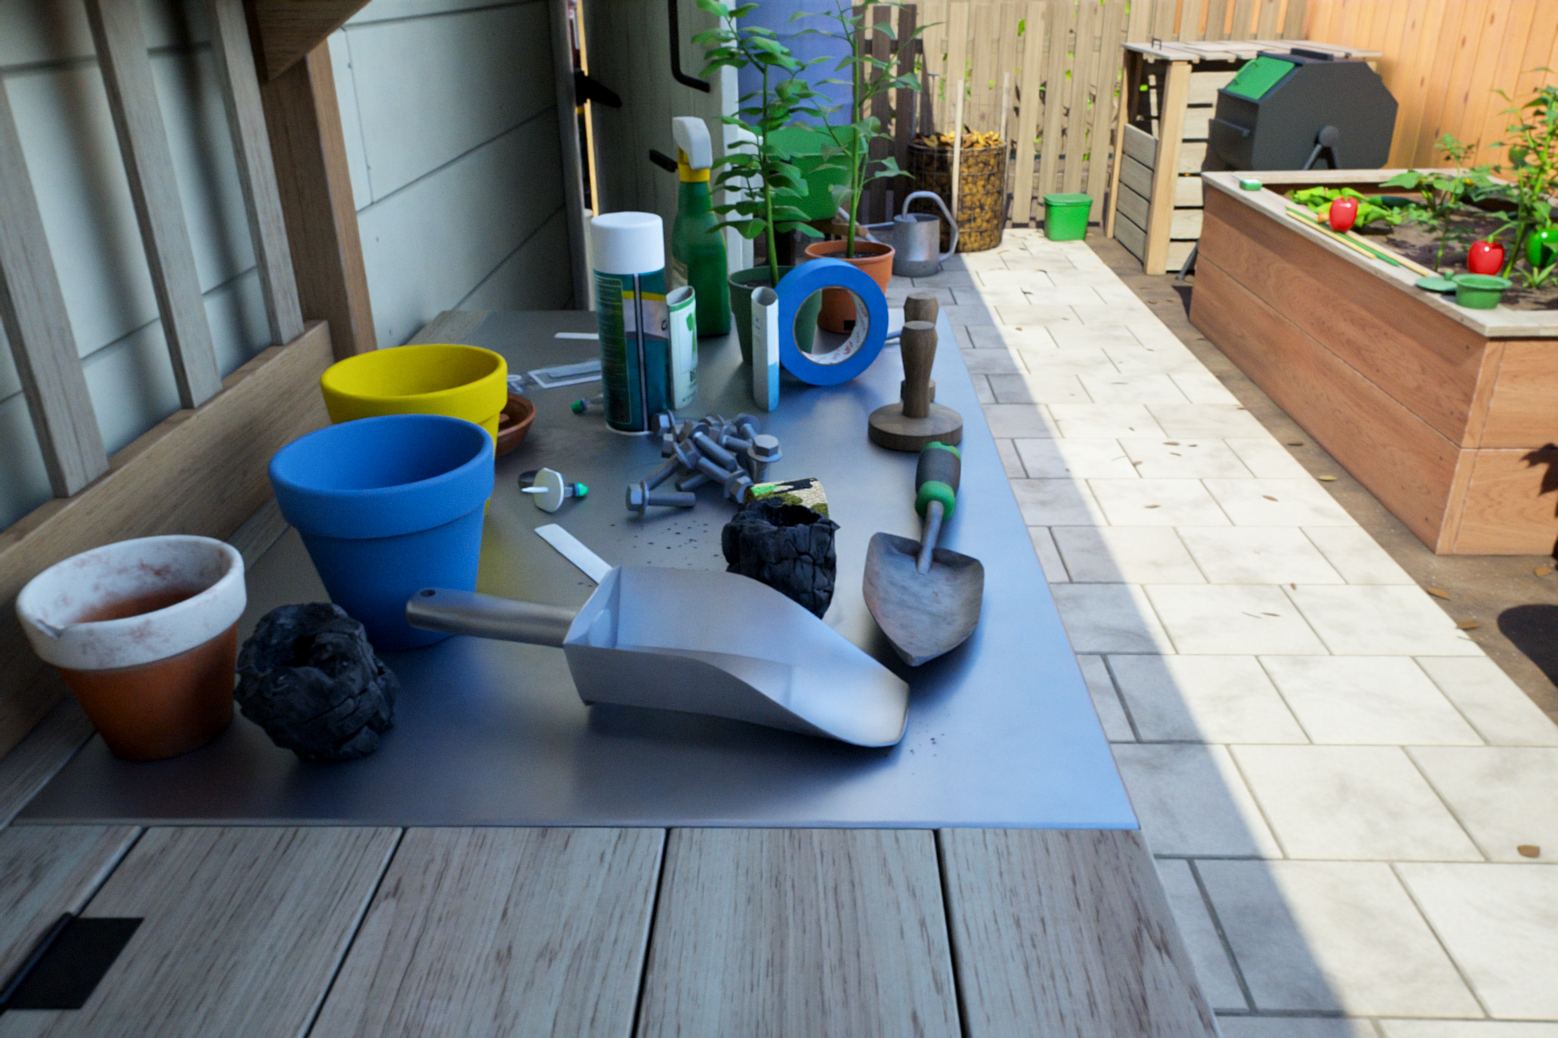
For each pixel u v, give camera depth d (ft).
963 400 3.768
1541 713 7.207
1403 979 5.349
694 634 2.311
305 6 3.079
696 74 5.117
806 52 16.852
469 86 5.491
